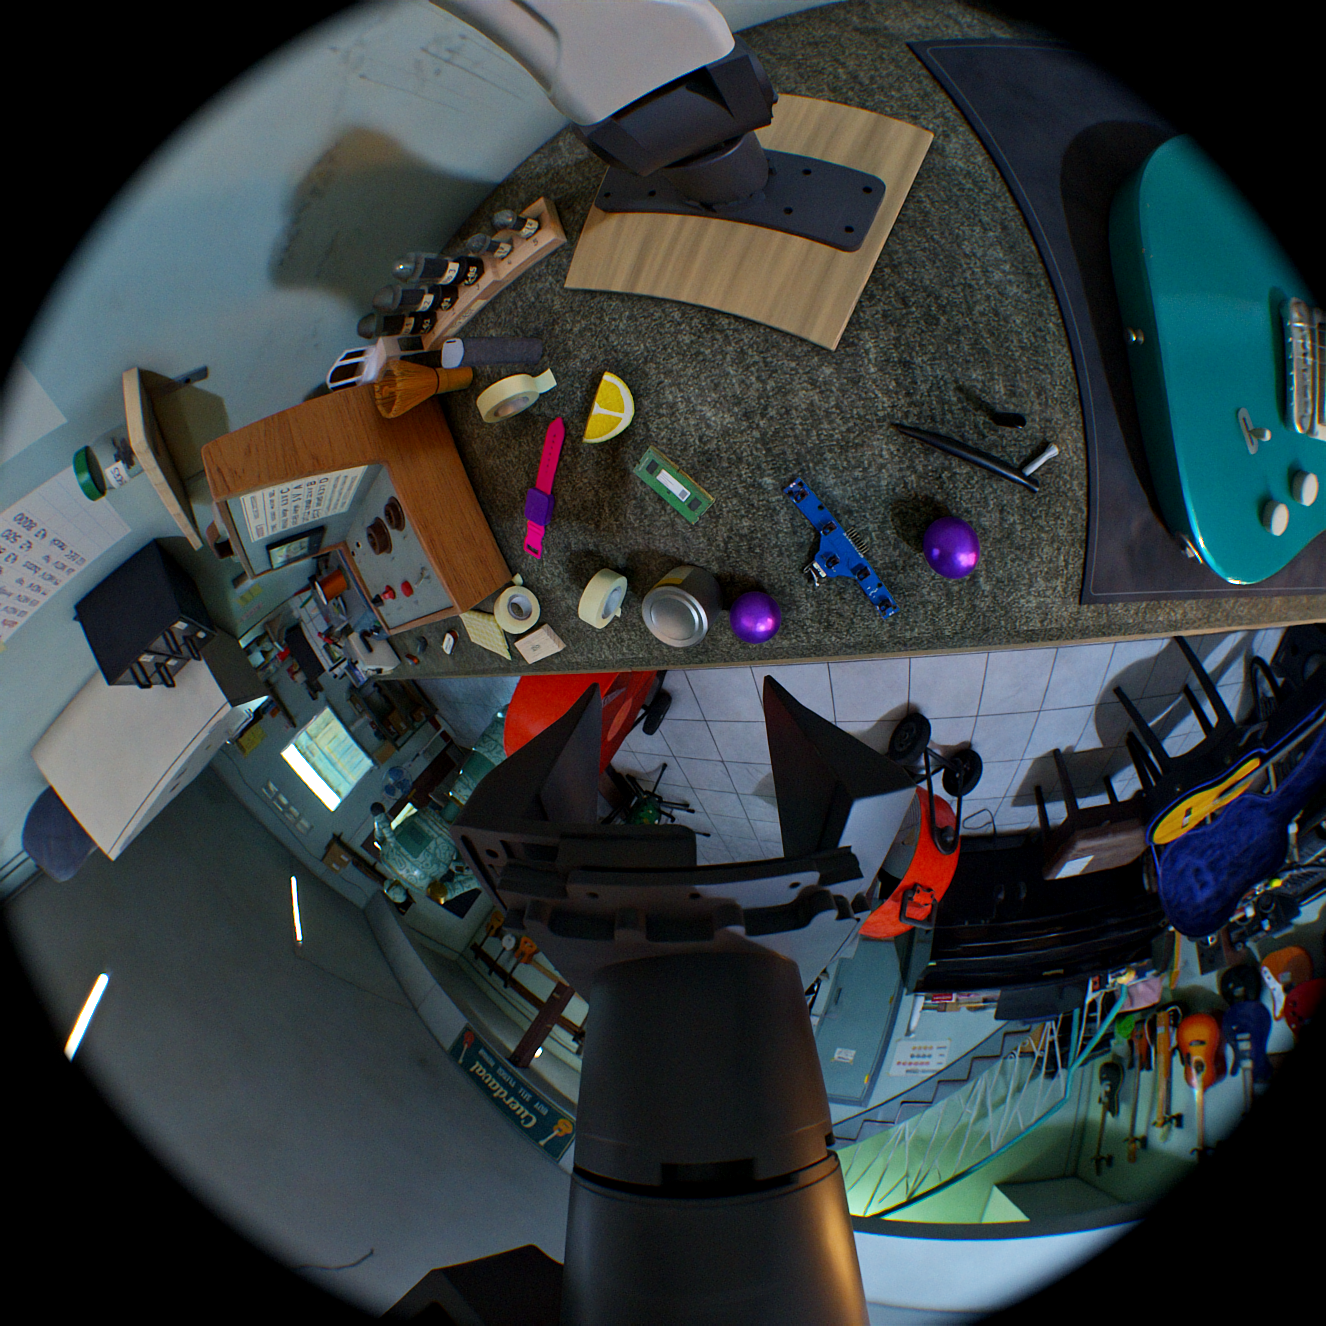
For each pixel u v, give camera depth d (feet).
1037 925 2.201
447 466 1.010
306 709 8.150
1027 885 3.257
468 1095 2.452
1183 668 1.264
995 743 3.513
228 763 4.801
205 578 0.926
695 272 0.476
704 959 0.190
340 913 6.278
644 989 0.172
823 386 0.589
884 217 0.235
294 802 7.008
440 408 0.928
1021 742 3.290
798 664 4.235
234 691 1.327
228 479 0.317
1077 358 0.220
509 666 1.812
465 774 5.991
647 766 7.196
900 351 0.460
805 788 0.335
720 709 5.262
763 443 0.729
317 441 0.554
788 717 0.385
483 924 12.929
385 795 10.548
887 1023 4.266
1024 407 0.383
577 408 0.830
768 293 0.468
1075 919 1.810
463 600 1.127
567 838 0.228
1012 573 0.612
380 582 1.398
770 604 0.894
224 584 1.245
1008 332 0.296
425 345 0.723
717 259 0.440
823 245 0.343
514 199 0.357
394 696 11.656
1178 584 0.266
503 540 1.261
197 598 0.787
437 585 1.133
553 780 0.301
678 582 0.925
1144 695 1.838
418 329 0.621
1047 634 0.627
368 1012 3.032
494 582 1.244
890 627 0.864
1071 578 0.516
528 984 9.833
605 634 1.337
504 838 0.224
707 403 0.714
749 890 0.192
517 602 1.356
